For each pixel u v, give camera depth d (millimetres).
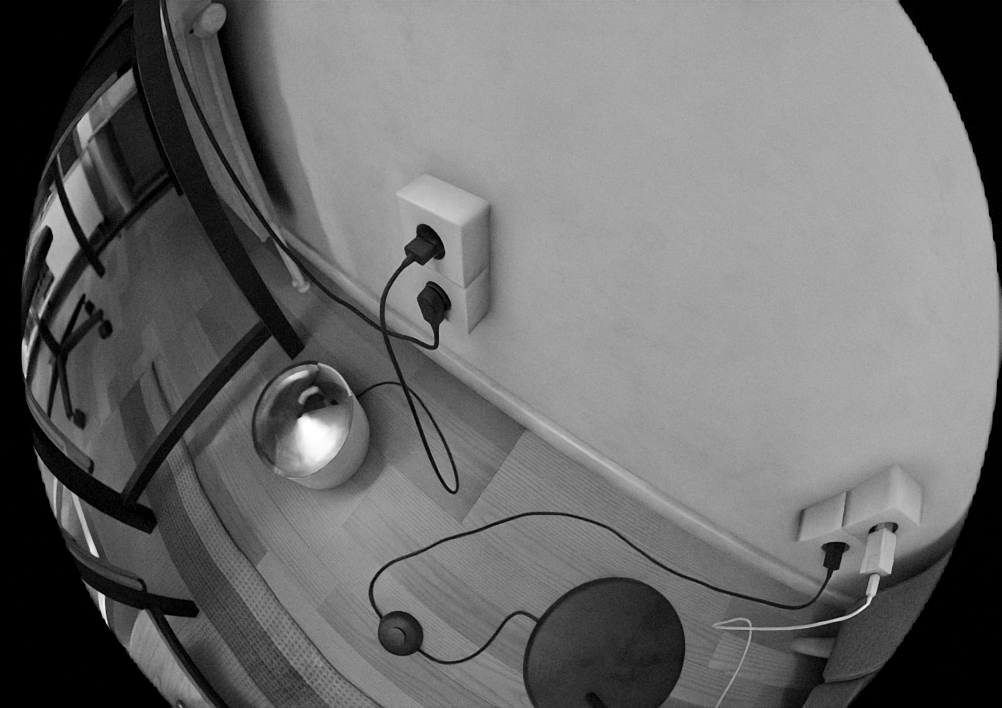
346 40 262
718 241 200
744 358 241
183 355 595
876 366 157
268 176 642
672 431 360
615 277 277
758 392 250
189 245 807
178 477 438
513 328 423
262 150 573
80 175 520
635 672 335
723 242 198
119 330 605
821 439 226
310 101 364
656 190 207
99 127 497
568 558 462
